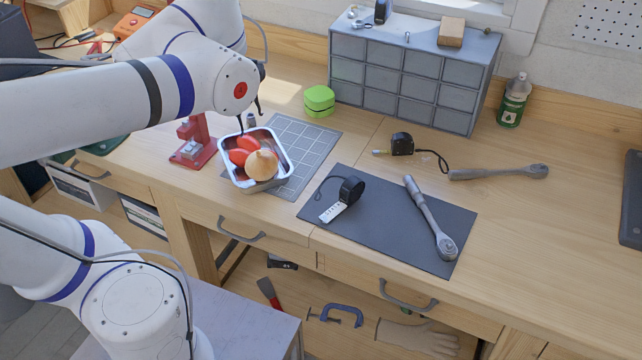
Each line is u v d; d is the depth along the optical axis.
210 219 1.383
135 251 0.887
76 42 1.805
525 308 1.010
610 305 1.012
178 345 0.907
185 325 0.917
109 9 1.949
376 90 1.424
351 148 1.369
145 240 2.016
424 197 1.228
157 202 1.460
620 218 1.177
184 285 1.220
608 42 1.228
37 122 0.573
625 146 1.359
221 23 0.892
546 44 1.325
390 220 1.176
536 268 1.079
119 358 0.868
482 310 1.034
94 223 1.034
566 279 1.058
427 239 1.134
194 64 0.735
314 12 1.581
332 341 1.693
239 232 1.358
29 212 0.820
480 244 1.127
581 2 1.219
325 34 1.616
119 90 0.646
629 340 0.958
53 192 2.217
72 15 1.806
